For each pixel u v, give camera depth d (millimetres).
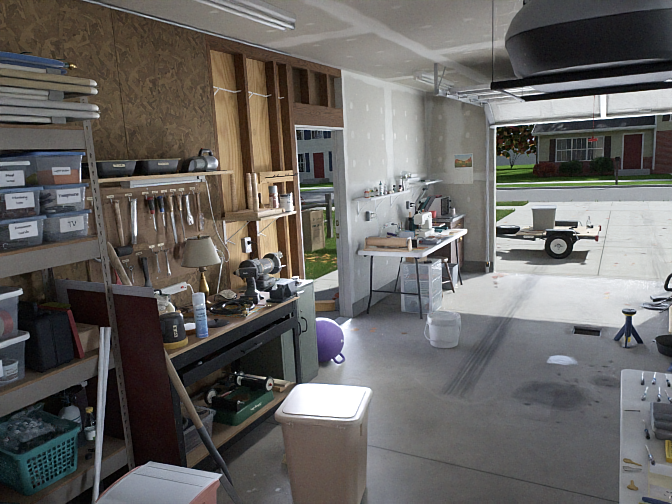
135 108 3162
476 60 5292
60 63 2214
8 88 1905
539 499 2670
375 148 6245
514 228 9148
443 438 3290
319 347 4460
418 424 3477
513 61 2371
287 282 3451
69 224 2338
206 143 3712
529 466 2953
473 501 2680
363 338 5195
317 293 7051
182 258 3520
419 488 2808
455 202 7835
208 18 3300
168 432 2527
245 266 3940
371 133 6129
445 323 4752
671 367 4086
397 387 4051
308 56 4655
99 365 2415
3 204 2126
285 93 4593
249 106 4120
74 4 2787
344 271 5811
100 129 2956
